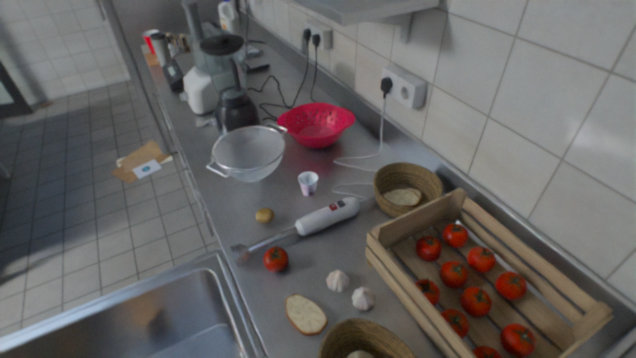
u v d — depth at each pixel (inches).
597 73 24.01
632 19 21.16
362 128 53.79
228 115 48.55
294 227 37.35
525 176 32.25
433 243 34.17
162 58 71.59
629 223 25.39
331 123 52.93
